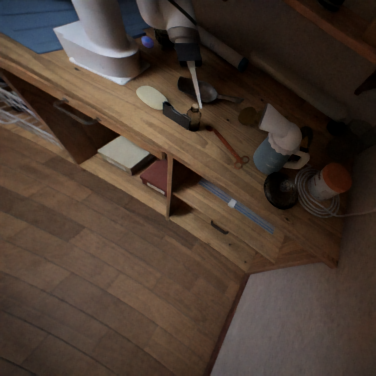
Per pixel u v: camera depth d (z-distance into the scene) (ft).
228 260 4.102
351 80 2.630
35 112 2.807
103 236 3.688
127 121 1.875
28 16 2.104
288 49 2.726
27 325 3.088
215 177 1.875
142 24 2.616
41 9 2.196
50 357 3.023
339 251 1.946
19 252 3.367
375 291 1.454
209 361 3.355
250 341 2.602
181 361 3.309
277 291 2.624
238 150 2.132
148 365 3.200
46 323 3.127
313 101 2.553
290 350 1.900
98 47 1.889
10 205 3.595
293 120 2.734
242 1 2.621
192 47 1.755
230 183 1.897
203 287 3.768
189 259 3.895
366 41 1.842
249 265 3.955
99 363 3.094
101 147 4.081
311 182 2.148
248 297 3.382
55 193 3.808
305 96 2.560
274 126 1.632
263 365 2.147
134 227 3.872
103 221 3.787
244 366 2.453
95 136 3.784
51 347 3.056
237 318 3.336
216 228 3.879
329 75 2.706
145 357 3.221
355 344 1.407
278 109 2.744
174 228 4.062
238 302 3.640
